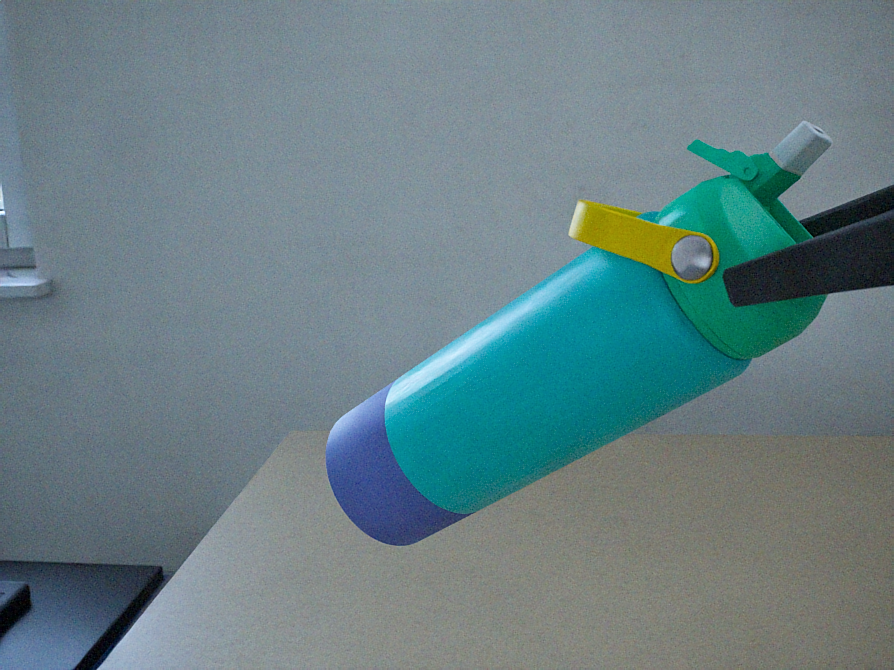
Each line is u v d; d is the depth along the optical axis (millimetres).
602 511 985
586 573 858
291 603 822
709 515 967
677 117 1585
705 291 332
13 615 1421
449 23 1590
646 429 1722
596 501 1009
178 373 1800
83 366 1819
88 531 1906
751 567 858
